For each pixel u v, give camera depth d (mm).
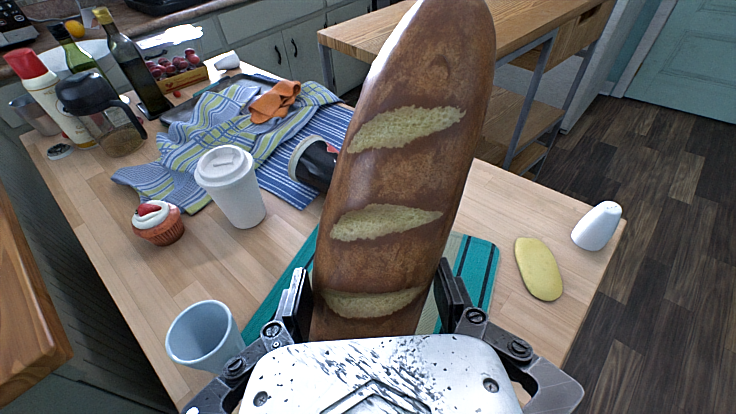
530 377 133
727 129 2054
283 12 1917
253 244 539
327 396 111
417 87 128
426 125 132
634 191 1747
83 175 706
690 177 1789
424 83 127
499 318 424
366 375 116
